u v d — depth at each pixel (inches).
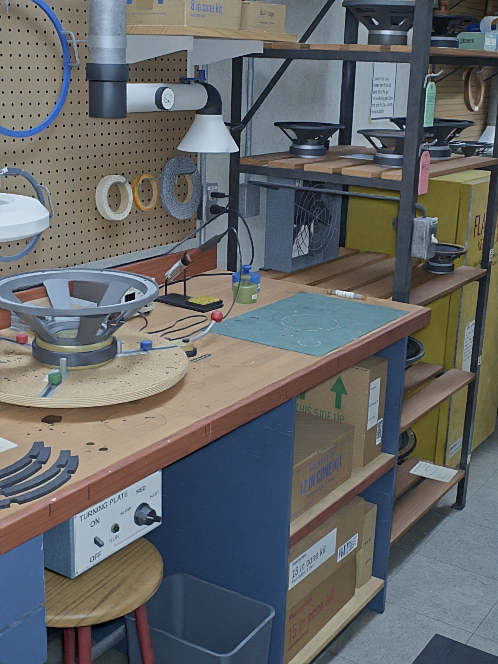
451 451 134.09
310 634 89.23
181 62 94.86
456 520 123.40
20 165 79.20
